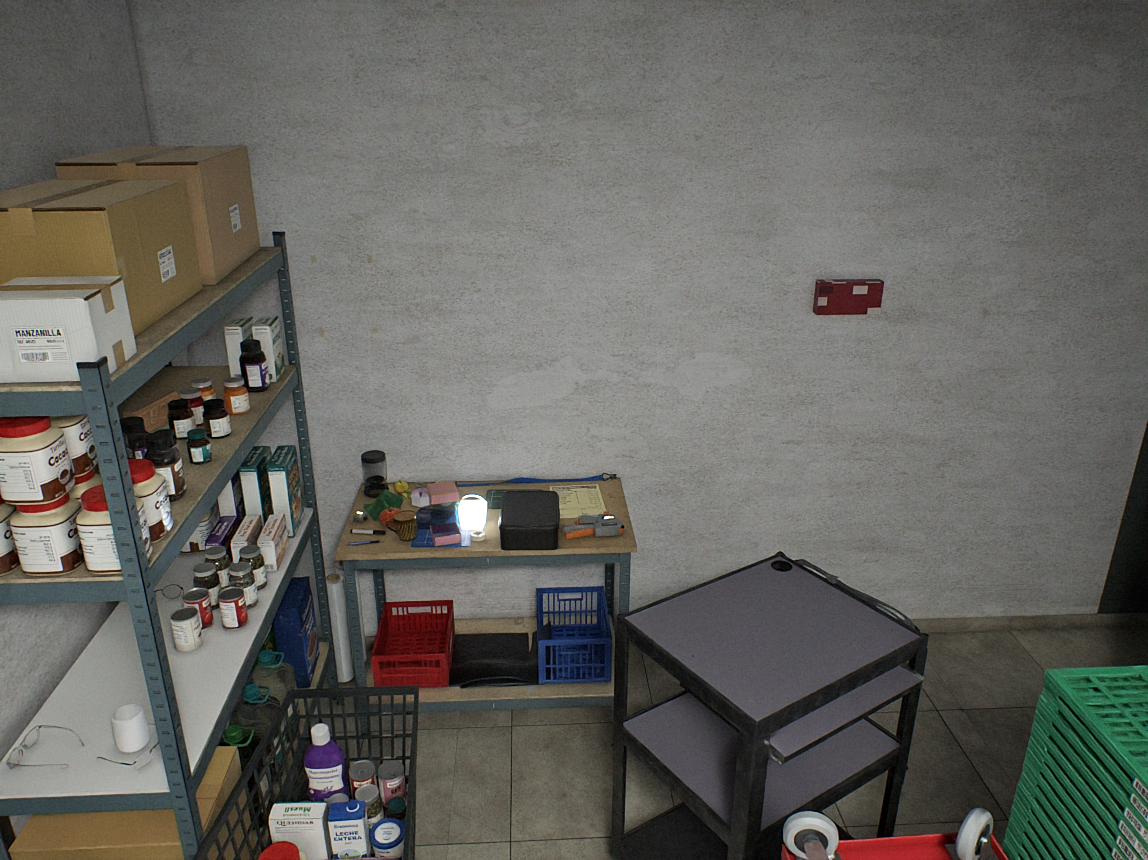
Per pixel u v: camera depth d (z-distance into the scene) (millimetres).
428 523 3475
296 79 3259
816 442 3930
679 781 2509
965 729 3706
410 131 3349
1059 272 3700
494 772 3474
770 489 4005
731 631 2529
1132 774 1357
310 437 3787
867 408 3882
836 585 2744
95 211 1937
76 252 1966
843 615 2604
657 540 4071
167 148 2846
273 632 3584
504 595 4135
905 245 3620
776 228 3564
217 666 2584
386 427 3789
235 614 2731
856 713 2345
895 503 4069
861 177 3507
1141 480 4096
